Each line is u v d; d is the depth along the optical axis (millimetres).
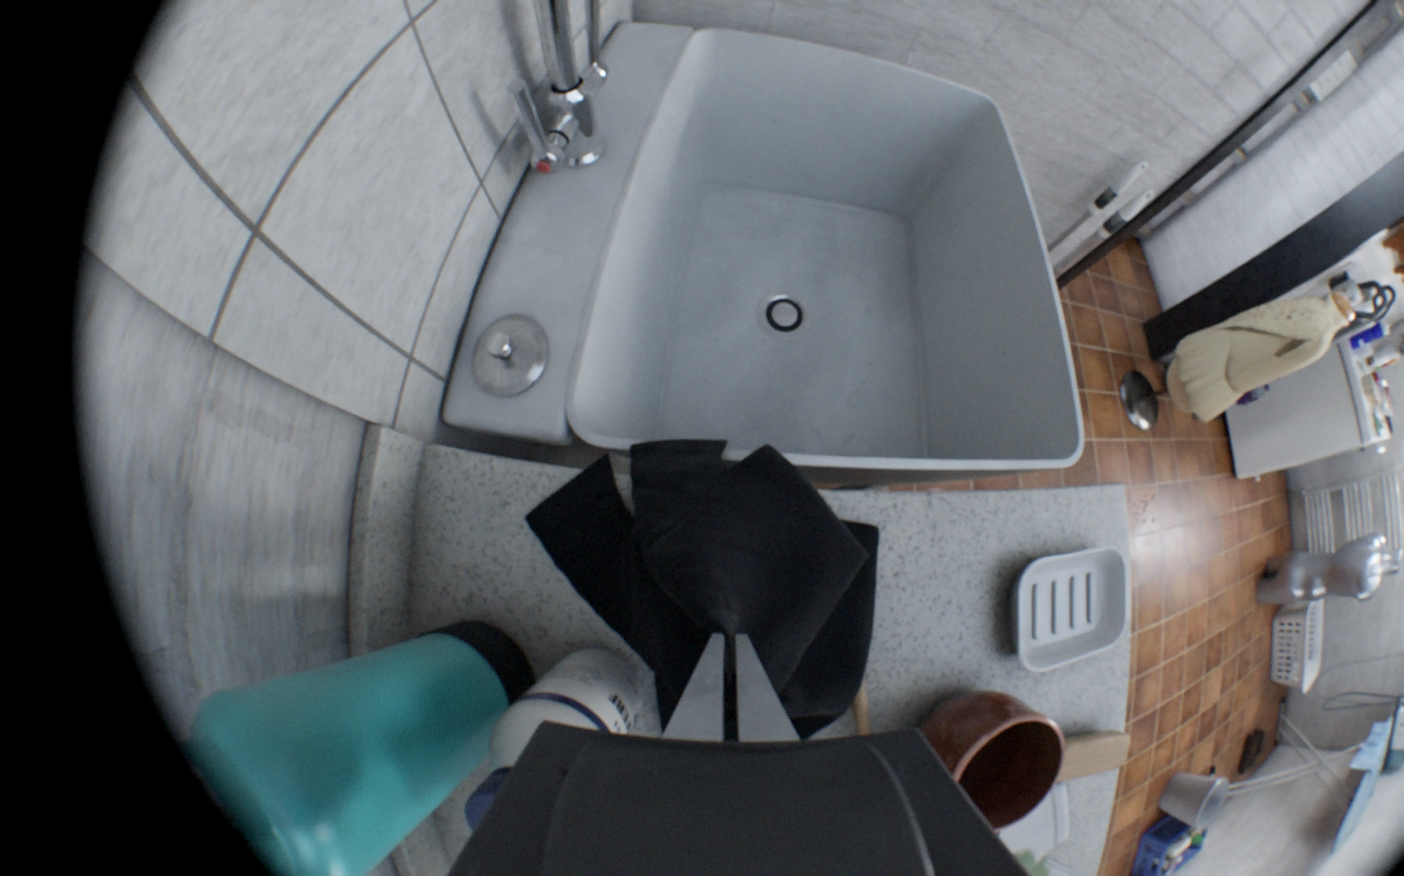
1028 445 464
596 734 61
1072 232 922
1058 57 556
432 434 237
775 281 721
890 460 335
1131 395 1626
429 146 187
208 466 52
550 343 297
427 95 168
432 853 87
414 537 195
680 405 610
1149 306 1907
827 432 653
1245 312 1143
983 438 548
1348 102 754
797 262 746
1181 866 680
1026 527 311
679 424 601
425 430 228
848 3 511
